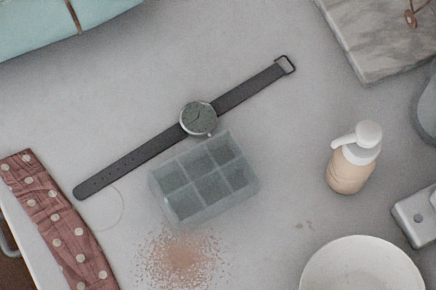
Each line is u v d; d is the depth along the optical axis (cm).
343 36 98.2
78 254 90.6
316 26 100.0
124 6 94.3
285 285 91.0
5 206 91.9
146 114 95.7
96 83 96.5
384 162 95.6
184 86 96.9
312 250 92.2
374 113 97.2
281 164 94.9
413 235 91.2
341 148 88.7
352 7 99.4
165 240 91.6
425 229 91.3
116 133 94.9
